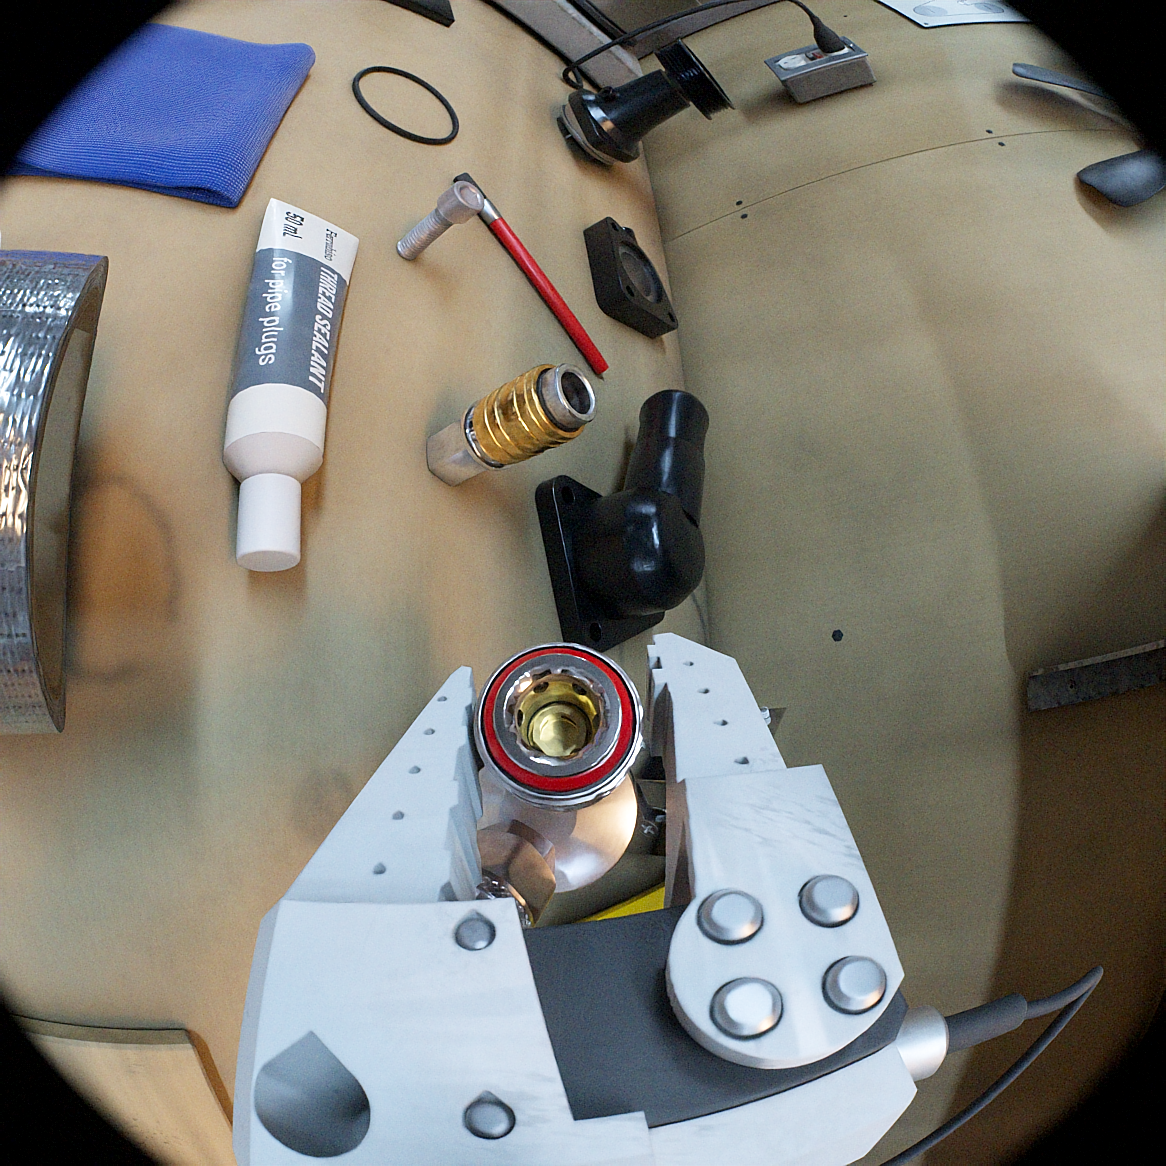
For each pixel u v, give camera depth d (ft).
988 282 0.865
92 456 0.334
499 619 0.733
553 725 0.317
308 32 0.485
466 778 0.279
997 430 0.861
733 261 1.355
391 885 0.182
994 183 0.816
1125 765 0.579
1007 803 0.742
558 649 0.281
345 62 0.570
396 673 0.592
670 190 1.569
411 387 0.669
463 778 0.272
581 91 1.075
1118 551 0.658
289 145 0.504
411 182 0.700
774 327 1.246
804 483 1.147
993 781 0.774
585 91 1.098
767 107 1.336
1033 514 0.798
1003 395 0.852
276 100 0.435
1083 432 0.720
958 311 0.922
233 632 0.446
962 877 0.762
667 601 0.803
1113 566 0.664
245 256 0.470
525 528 0.804
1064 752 0.684
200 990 0.305
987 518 0.866
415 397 0.672
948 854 0.796
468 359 0.761
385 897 0.176
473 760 0.296
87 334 0.227
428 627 0.639
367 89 0.619
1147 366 0.586
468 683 0.330
